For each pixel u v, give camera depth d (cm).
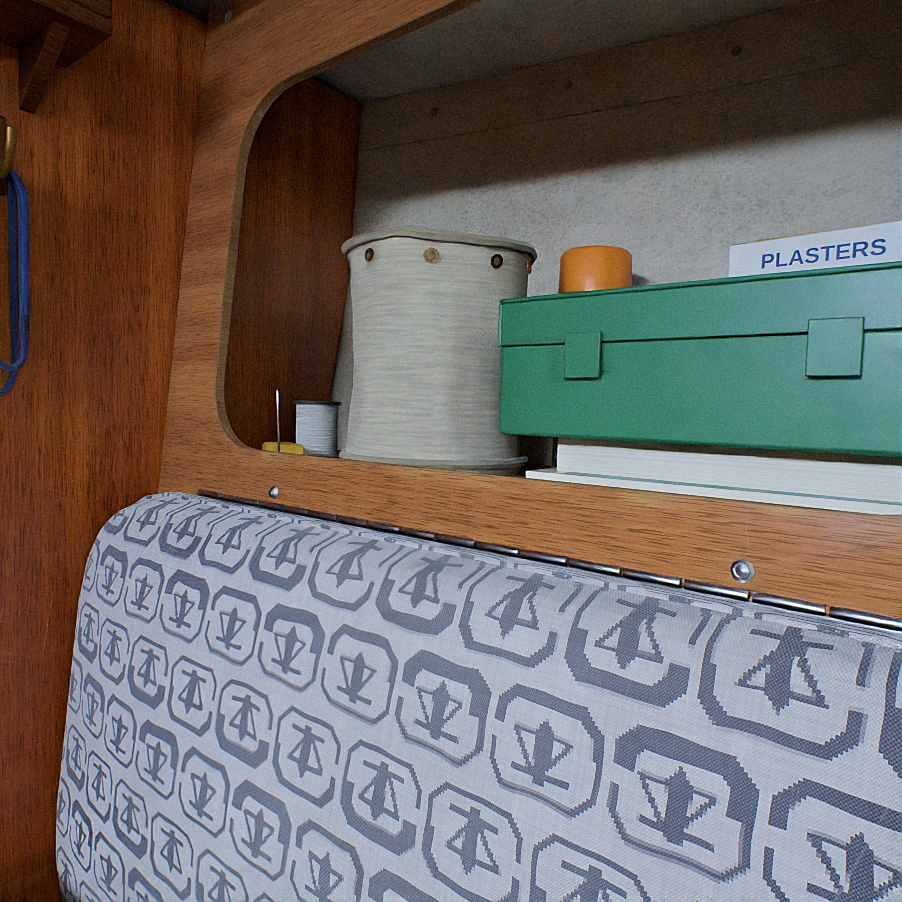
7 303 52.6
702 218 60.8
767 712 22.0
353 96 80.0
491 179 72.5
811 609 28.0
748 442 32.4
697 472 36.4
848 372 29.2
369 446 50.4
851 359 29.1
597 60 66.0
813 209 55.9
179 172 63.0
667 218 62.5
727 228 59.5
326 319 78.1
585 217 66.6
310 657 35.4
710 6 58.1
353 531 38.6
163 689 42.7
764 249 38.1
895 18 52.9
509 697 27.7
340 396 79.5
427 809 29.1
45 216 54.3
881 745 20.0
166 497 51.5
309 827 33.3
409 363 48.1
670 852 22.9
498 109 71.8
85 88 56.1
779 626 24.2
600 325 37.2
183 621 42.7
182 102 62.8
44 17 47.3
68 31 48.8
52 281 55.0
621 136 65.2
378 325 49.5
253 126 58.6
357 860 31.1
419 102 76.9
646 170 63.8
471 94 73.4
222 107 61.2
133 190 59.7
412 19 46.4
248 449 54.6
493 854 26.8
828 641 23.0
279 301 72.8
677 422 34.6
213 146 61.6
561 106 68.1
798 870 20.6
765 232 57.8
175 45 61.9
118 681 46.4
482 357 48.9
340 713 33.3
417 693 30.6
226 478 56.2
